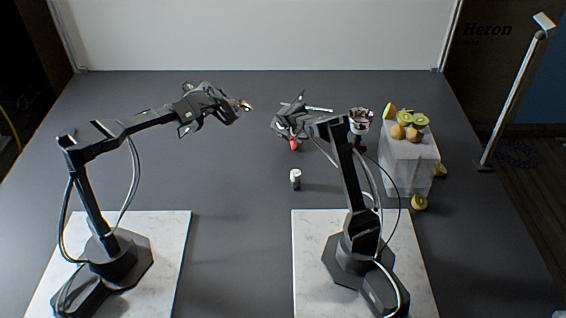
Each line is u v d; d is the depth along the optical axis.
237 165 1.543
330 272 1.190
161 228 1.310
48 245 1.279
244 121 1.735
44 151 1.590
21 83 3.331
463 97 2.778
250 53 1.971
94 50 1.946
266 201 1.416
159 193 1.438
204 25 1.874
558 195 2.501
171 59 1.985
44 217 1.358
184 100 1.113
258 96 1.868
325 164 1.551
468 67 2.625
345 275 1.184
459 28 2.446
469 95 2.768
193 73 2.003
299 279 1.183
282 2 1.810
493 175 1.516
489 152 1.490
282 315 1.122
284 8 1.828
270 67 2.023
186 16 1.844
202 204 1.404
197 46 1.942
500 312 1.133
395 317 1.096
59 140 0.935
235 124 1.720
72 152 0.922
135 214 1.350
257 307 1.138
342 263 1.185
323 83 1.949
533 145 2.832
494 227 1.344
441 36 1.931
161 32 1.892
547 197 2.488
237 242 1.293
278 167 1.537
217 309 1.133
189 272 1.215
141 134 1.668
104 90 1.892
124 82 1.941
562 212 2.405
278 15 1.849
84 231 1.299
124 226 1.314
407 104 1.833
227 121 1.259
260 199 1.422
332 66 2.026
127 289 1.156
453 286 1.189
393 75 2.006
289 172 1.519
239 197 1.428
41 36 2.408
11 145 2.787
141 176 1.497
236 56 1.980
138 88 1.906
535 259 1.257
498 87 2.732
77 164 0.946
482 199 1.431
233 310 1.131
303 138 1.522
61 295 1.072
